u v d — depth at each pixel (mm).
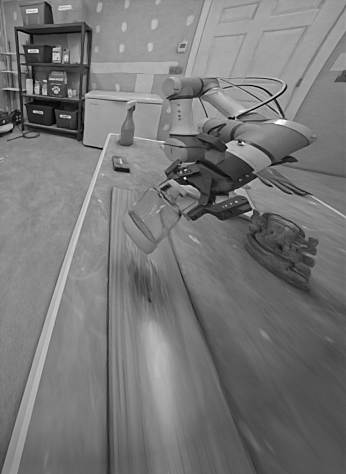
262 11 1973
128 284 351
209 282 386
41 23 2475
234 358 312
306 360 329
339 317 383
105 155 857
